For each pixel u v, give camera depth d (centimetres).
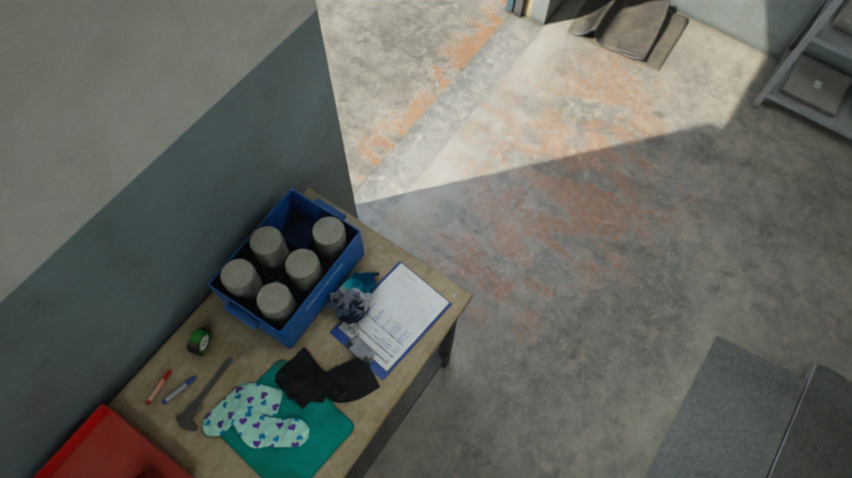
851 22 290.3
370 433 177.4
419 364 186.6
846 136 324.4
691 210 313.4
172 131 144.1
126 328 171.6
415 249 300.3
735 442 257.9
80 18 108.4
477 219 308.4
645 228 308.2
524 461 258.1
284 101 177.0
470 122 334.6
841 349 282.7
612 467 257.9
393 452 258.6
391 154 324.4
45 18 102.9
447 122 334.3
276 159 190.7
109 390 181.4
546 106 340.6
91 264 145.3
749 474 250.5
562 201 314.0
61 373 158.0
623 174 322.0
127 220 147.6
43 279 134.8
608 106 341.5
